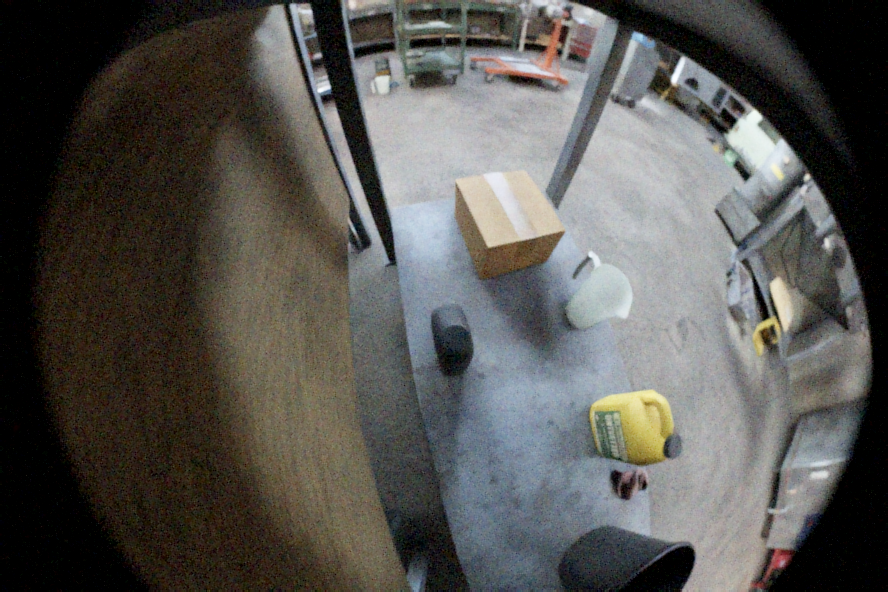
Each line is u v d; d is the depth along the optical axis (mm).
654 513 483
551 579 295
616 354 536
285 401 221
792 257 597
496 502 402
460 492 413
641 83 1504
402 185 1048
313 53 2058
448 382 510
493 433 467
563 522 371
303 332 306
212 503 69
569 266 634
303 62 276
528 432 467
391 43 2652
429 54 1675
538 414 483
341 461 300
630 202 1087
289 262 295
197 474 71
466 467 437
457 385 508
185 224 108
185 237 109
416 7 1775
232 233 174
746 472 425
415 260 628
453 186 1048
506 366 526
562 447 451
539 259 607
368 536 262
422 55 1618
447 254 637
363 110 380
